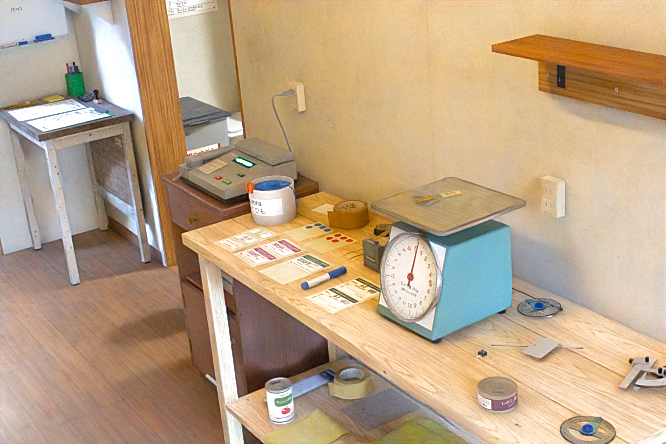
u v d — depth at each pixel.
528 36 2.192
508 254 2.279
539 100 2.290
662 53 1.966
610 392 1.990
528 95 2.316
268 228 2.946
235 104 5.455
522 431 1.891
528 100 2.321
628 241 2.176
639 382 1.980
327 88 3.049
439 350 2.200
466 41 2.449
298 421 2.985
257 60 3.377
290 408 2.990
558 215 2.305
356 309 2.416
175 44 5.171
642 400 1.955
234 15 3.430
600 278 2.279
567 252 2.348
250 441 3.288
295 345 3.358
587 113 2.176
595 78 2.105
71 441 3.374
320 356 3.430
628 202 2.145
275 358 3.327
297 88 3.152
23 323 4.238
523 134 2.366
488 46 2.386
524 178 2.405
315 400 3.100
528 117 2.336
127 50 4.350
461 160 2.591
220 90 5.383
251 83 3.459
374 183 2.970
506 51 2.111
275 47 3.250
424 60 2.609
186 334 4.025
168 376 3.725
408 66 2.674
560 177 2.300
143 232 4.669
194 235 2.943
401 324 2.326
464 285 2.223
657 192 2.071
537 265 2.450
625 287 2.220
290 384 2.980
